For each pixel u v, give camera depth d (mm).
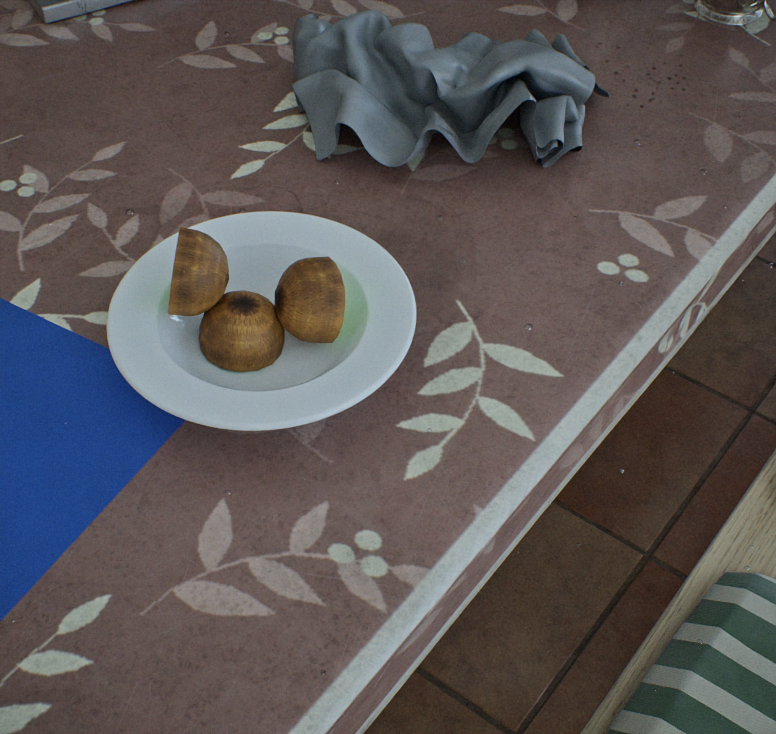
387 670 663
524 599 1510
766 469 1091
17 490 688
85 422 725
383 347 716
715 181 894
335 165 908
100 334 778
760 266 1960
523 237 852
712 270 820
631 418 1724
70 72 989
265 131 936
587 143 933
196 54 1011
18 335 775
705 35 1047
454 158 916
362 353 714
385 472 699
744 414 1734
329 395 688
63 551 659
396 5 1073
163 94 969
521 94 873
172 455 708
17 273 817
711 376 1785
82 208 867
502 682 1429
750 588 960
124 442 714
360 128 869
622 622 1489
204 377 718
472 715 1398
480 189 890
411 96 934
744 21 1059
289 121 946
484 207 875
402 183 894
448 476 695
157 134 931
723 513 1609
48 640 621
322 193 884
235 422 671
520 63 884
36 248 835
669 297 801
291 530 670
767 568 1016
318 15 1059
